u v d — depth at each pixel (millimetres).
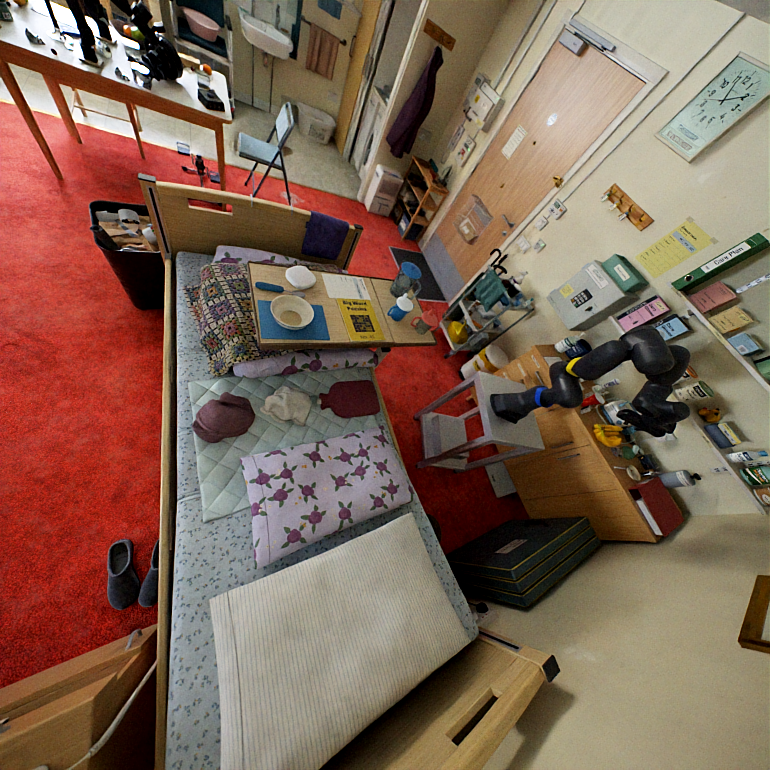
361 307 1195
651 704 689
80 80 1568
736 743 566
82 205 1896
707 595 981
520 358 2000
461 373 2659
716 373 1501
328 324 1079
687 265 1563
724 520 1451
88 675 797
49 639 1006
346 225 1545
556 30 2031
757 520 1351
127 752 716
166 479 954
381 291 1321
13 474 1164
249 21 2916
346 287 1226
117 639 1069
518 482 2095
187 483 919
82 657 947
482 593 1415
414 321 1315
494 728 638
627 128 1741
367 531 1012
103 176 2084
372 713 654
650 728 640
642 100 1667
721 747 567
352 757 684
